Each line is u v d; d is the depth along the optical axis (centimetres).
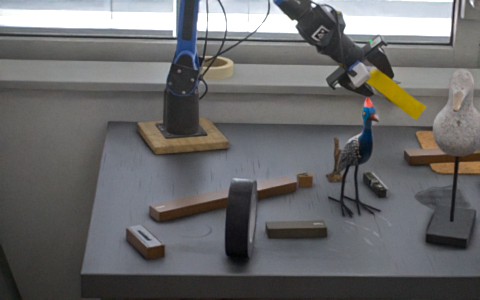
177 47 261.5
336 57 265.1
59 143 286.6
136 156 259.2
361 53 267.1
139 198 238.5
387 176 254.6
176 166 254.9
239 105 287.1
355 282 212.0
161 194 240.8
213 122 287.9
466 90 216.9
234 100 286.7
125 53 299.2
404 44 306.3
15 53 297.2
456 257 219.9
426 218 235.4
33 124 284.8
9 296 297.0
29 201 290.3
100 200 236.9
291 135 275.1
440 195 246.0
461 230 226.6
